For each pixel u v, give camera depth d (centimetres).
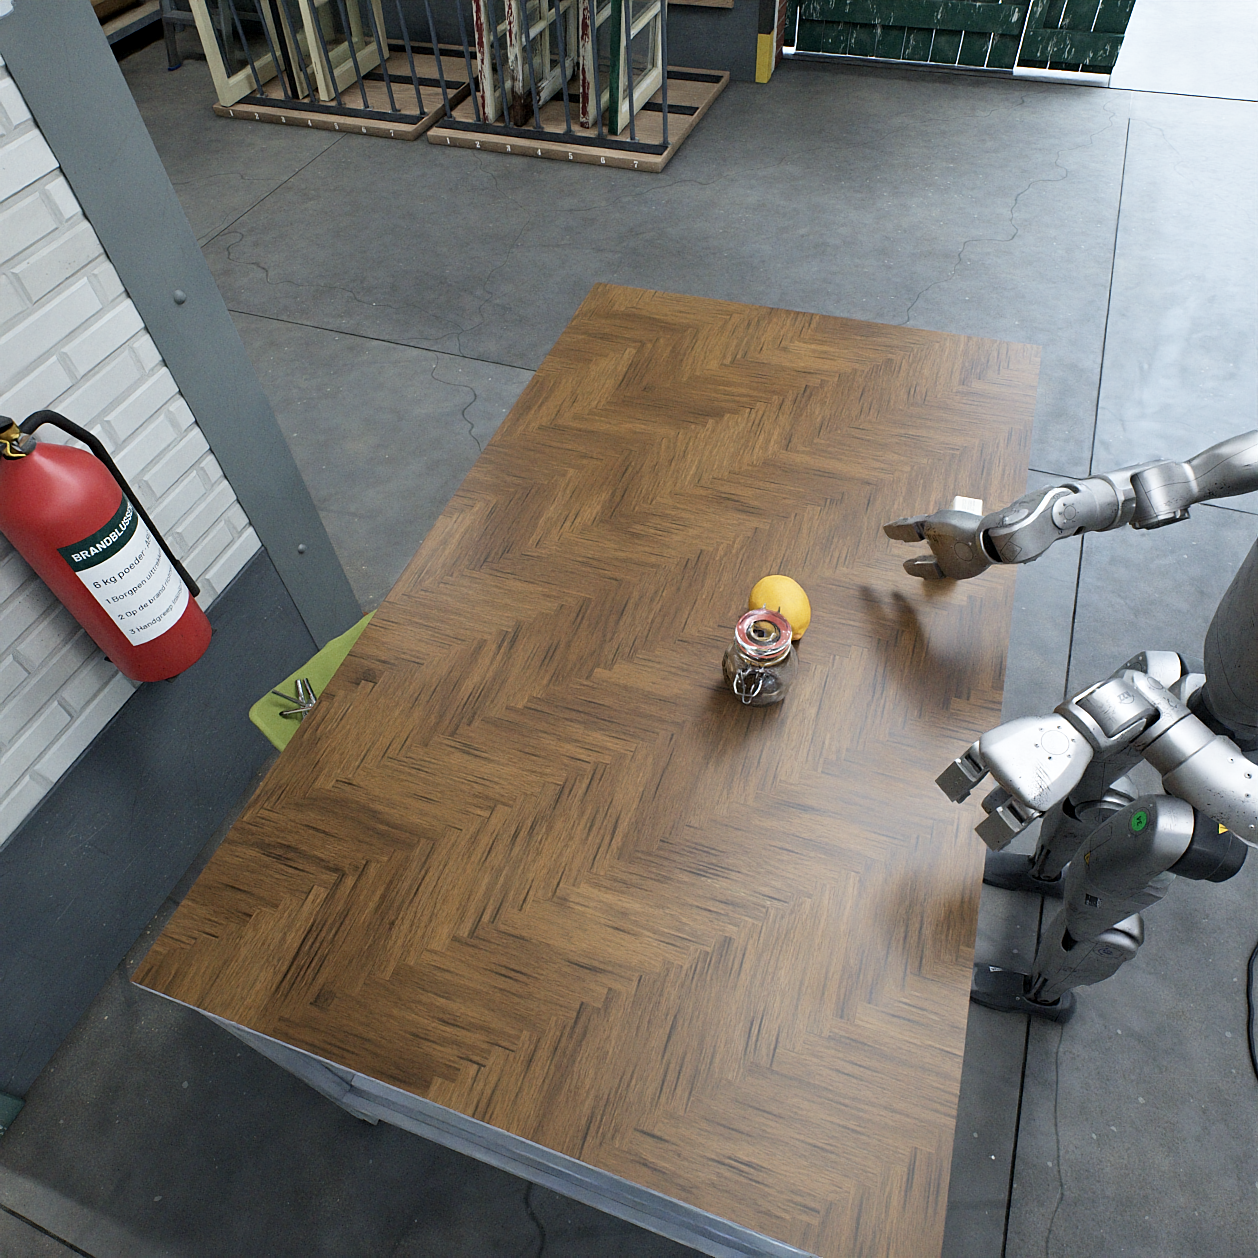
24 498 118.6
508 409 277.3
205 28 397.4
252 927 96.4
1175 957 165.6
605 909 95.7
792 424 144.1
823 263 320.9
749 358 155.7
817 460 138.4
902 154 370.2
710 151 380.6
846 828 100.1
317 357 299.9
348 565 238.9
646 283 318.4
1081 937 132.1
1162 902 172.1
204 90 450.9
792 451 140.0
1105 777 138.6
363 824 103.4
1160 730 81.7
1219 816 78.5
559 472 139.7
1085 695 82.4
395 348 300.9
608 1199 127.6
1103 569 225.0
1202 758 79.5
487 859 99.9
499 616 121.9
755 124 394.9
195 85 455.6
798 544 127.6
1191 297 296.5
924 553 125.3
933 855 97.6
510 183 371.4
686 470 138.5
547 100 408.5
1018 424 141.4
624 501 134.9
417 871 99.4
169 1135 155.4
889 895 95.1
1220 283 300.7
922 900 94.6
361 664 118.0
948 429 141.5
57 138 122.0
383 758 108.8
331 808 104.9
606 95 397.2
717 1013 88.5
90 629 137.4
